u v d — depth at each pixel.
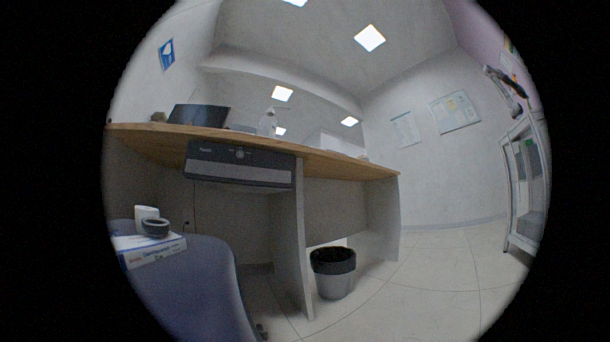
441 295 0.177
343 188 0.916
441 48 0.650
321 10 0.597
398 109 1.676
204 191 0.524
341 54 1.390
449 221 0.908
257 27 0.673
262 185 0.298
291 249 0.385
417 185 1.392
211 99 1.412
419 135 1.390
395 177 0.863
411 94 1.441
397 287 0.400
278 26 0.766
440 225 0.999
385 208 0.898
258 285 0.454
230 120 2.692
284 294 0.425
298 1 0.413
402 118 1.618
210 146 0.210
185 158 0.159
